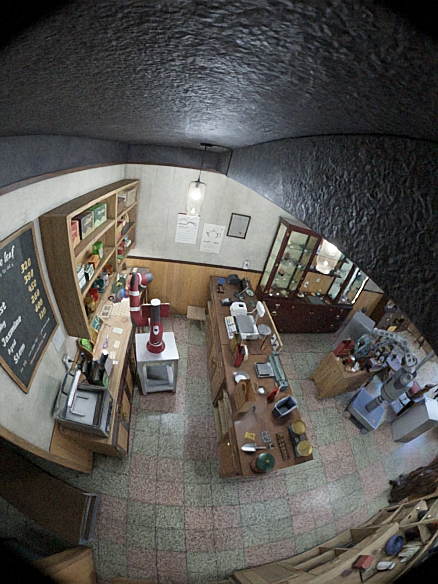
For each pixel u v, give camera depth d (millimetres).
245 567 677
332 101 181
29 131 390
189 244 2960
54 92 161
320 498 1438
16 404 595
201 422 2218
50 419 910
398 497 1082
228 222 2834
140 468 1543
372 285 4005
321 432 2284
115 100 308
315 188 408
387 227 227
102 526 799
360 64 72
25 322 783
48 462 1122
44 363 975
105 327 1977
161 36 85
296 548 861
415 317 178
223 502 1403
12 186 498
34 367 838
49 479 797
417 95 62
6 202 501
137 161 2109
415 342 4723
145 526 976
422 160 141
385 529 509
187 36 89
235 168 1242
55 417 904
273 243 3053
